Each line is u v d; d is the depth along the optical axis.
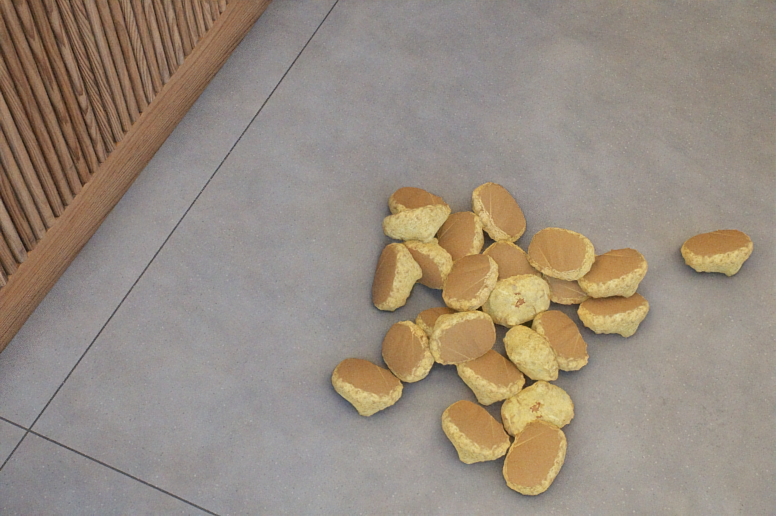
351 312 1.404
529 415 1.285
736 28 1.688
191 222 1.490
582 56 1.659
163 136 1.563
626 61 1.652
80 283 1.436
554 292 1.386
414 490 1.266
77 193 1.411
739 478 1.270
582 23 1.700
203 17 1.563
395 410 1.324
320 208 1.501
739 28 1.688
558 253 1.361
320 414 1.322
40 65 1.254
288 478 1.276
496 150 1.556
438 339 1.287
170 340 1.384
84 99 1.352
